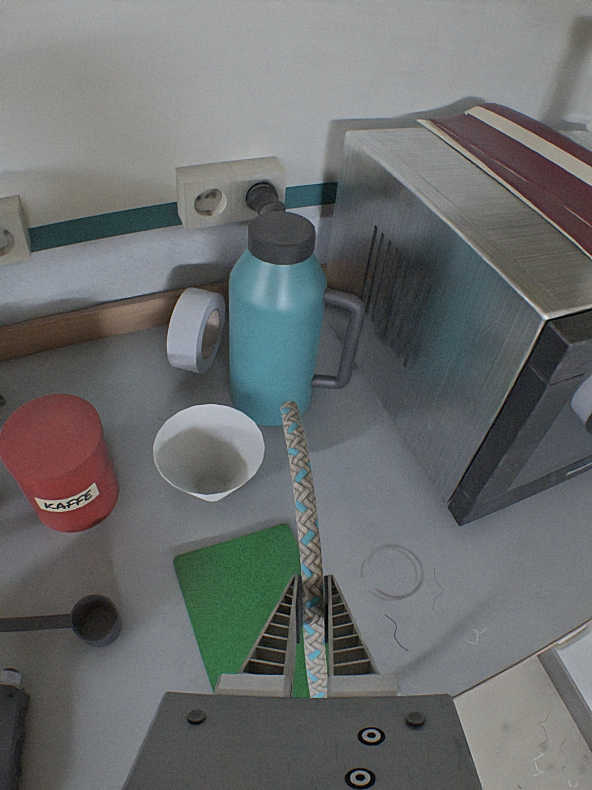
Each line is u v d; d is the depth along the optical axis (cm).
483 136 61.1
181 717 15.1
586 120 79.1
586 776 107.2
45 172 56.4
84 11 45.4
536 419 43.0
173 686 44.6
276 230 50.6
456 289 47.8
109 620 48.0
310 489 28.0
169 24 49.7
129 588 50.7
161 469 52.0
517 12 60.9
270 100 60.3
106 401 66.8
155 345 74.2
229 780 12.5
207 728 14.6
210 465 59.9
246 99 59.2
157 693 44.0
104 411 65.7
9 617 47.1
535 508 60.0
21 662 44.3
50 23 45.0
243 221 71.7
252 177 62.4
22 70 47.2
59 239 63.1
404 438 64.0
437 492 60.9
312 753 13.5
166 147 60.1
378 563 54.5
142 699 43.5
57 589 49.8
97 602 47.9
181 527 55.9
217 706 15.7
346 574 53.5
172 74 53.9
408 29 58.8
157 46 51.0
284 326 53.8
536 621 50.4
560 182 53.8
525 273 41.6
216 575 52.2
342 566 54.1
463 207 48.5
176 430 56.4
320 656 26.9
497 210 48.8
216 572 52.4
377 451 64.4
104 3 45.6
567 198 51.8
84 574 51.2
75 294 69.8
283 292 51.7
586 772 107.9
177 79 54.5
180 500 58.1
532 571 54.4
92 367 70.6
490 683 125.6
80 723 41.3
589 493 61.7
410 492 60.7
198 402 67.8
